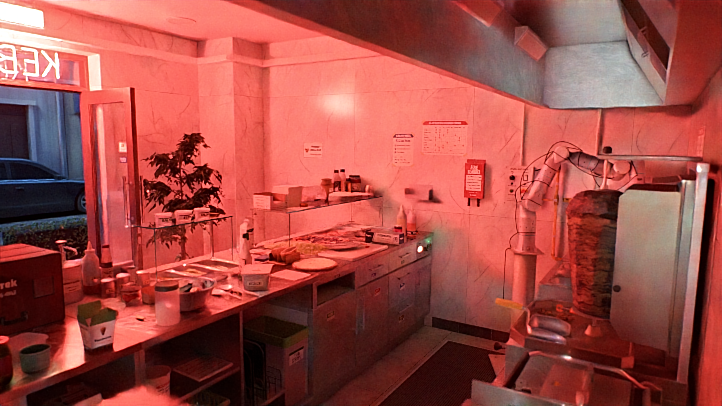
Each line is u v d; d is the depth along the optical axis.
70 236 6.399
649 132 3.430
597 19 2.887
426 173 4.356
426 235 4.236
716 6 1.010
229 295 2.482
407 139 4.417
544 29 3.148
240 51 4.947
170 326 2.054
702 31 1.226
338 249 3.508
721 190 1.488
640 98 3.423
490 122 4.010
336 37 1.344
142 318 2.112
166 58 4.707
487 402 1.491
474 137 4.093
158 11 3.937
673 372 1.738
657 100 3.371
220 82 4.985
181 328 2.054
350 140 4.741
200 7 3.807
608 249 1.890
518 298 3.536
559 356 1.745
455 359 3.810
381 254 3.546
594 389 1.565
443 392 3.296
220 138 5.069
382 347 3.819
